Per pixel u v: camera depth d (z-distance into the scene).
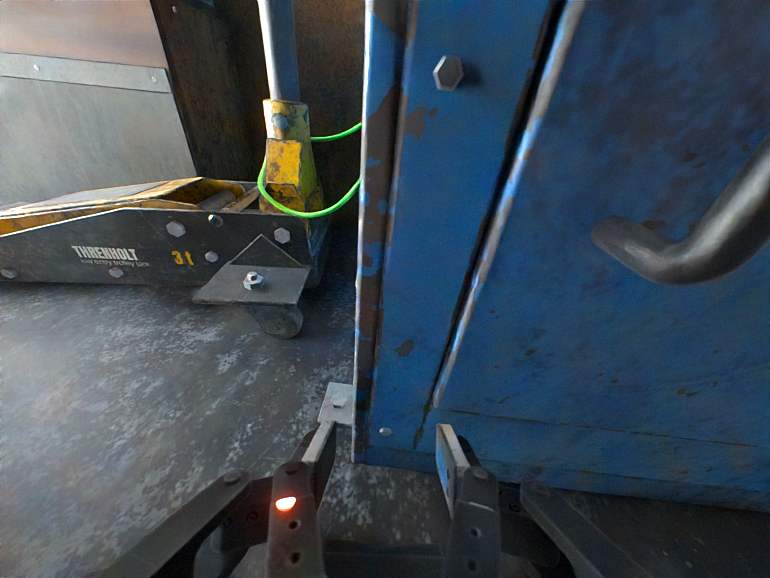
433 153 0.089
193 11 0.446
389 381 0.162
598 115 0.077
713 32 0.066
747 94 0.072
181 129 0.460
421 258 0.112
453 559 0.059
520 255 0.104
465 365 0.143
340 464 0.253
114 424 0.264
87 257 0.367
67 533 0.197
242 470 0.093
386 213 0.104
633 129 0.078
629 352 0.129
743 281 0.103
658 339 0.123
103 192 0.409
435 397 0.166
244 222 0.349
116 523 0.204
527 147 0.083
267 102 0.329
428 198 0.098
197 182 0.457
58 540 0.194
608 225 0.090
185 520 0.072
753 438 0.161
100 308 0.399
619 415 0.158
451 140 0.087
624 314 0.116
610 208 0.091
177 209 0.339
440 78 0.076
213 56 0.503
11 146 0.498
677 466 0.195
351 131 0.416
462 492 0.086
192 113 0.470
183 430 0.266
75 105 0.451
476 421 0.180
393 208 0.101
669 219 0.092
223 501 0.079
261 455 0.253
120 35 0.396
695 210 0.090
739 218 0.056
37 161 0.511
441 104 0.082
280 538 0.063
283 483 0.088
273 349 0.364
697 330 0.118
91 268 0.377
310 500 0.074
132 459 0.241
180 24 0.425
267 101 0.328
